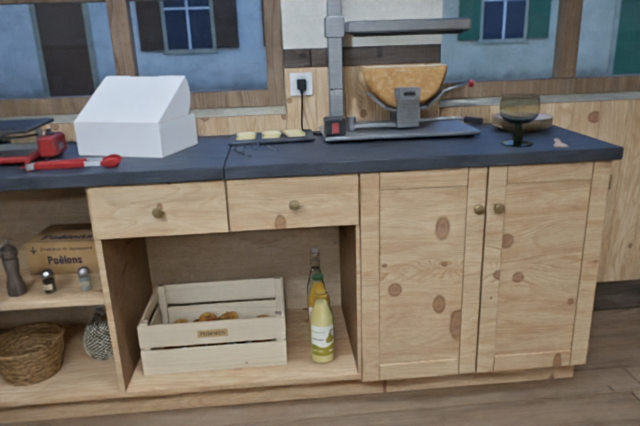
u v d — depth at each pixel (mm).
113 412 1917
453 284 1811
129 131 1754
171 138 1793
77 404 1895
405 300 1813
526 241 1787
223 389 1873
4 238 2161
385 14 2050
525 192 1735
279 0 2242
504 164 1675
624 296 2511
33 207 2134
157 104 1780
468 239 1759
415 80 1923
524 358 1914
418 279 1794
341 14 1909
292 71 2082
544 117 2014
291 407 1929
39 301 1746
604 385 1994
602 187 1746
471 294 1820
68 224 2091
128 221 1643
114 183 1587
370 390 1983
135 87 1864
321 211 1687
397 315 1827
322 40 2058
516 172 1705
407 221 1730
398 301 1812
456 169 1685
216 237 2237
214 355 1930
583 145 1736
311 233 2268
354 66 2097
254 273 2299
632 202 2372
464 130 1908
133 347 1959
